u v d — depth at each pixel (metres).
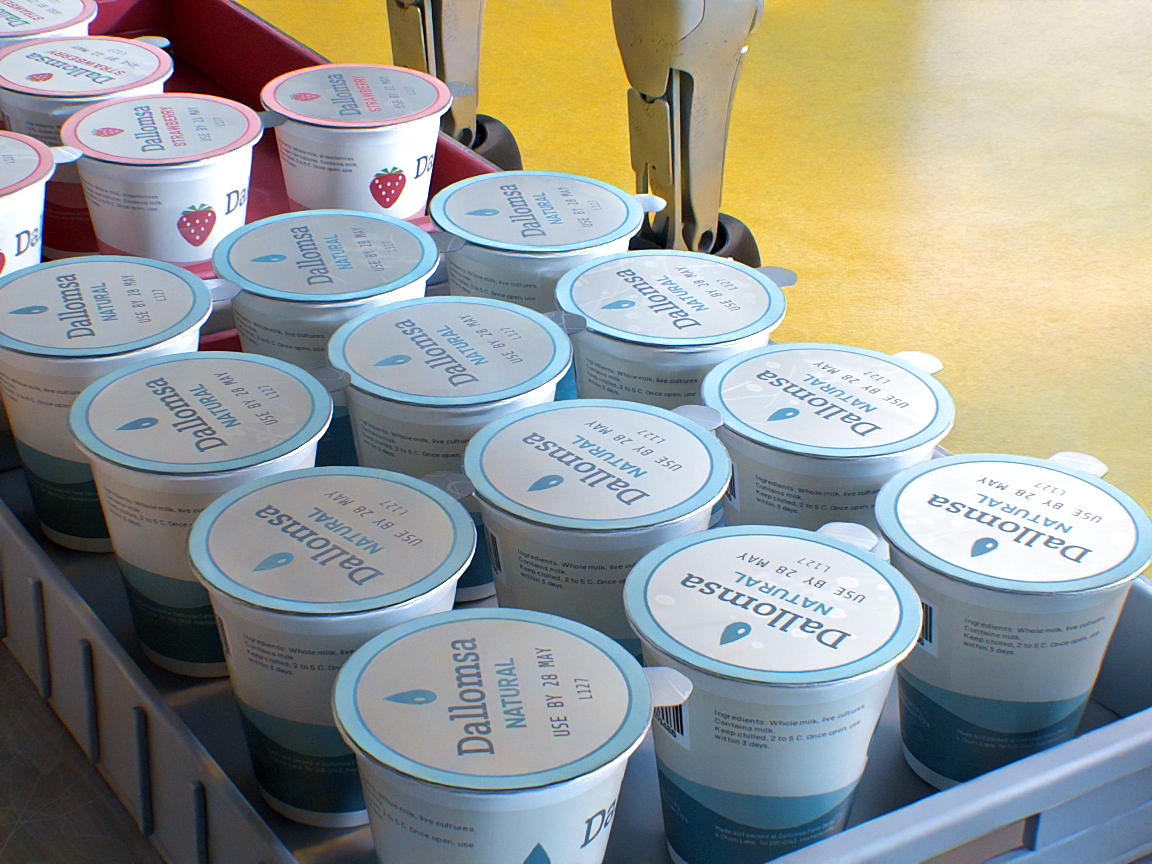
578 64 1.923
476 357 0.685
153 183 0.825
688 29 1.352
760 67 1.932
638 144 1.422
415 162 0.883
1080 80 1.929
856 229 1.622
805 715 0.547
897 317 1.492
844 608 0.567
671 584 0.575
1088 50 2.002
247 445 0.632
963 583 0.582
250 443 0.633
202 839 0.563
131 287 0.722
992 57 1.976
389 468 0.682
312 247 0.755
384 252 0.752
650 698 0.530
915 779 0.636
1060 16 2.087
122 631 0.690
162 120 0.856
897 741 0.652
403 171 0.880
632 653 0.631
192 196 0.832
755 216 1.637
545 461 0.630
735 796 0.565
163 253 0.843
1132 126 1.832
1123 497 0.622
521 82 1.878
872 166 1.734
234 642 0.581
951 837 0.552
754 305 0.726
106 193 0.833
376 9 2.039
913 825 0.545
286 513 0.599
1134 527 0.608
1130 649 0.654
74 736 0.646
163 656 0.668
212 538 0.588
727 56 1.389
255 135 0.844
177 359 0.677
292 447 0.631
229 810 0.546
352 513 0.600
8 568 0.665
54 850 0.604
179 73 1.140
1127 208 1.674
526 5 2.064
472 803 0.504
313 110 0.872
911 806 0.552
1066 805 0.584
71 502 0.716
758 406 0.664
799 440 0.646
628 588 0.572
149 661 0.676
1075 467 0.638
